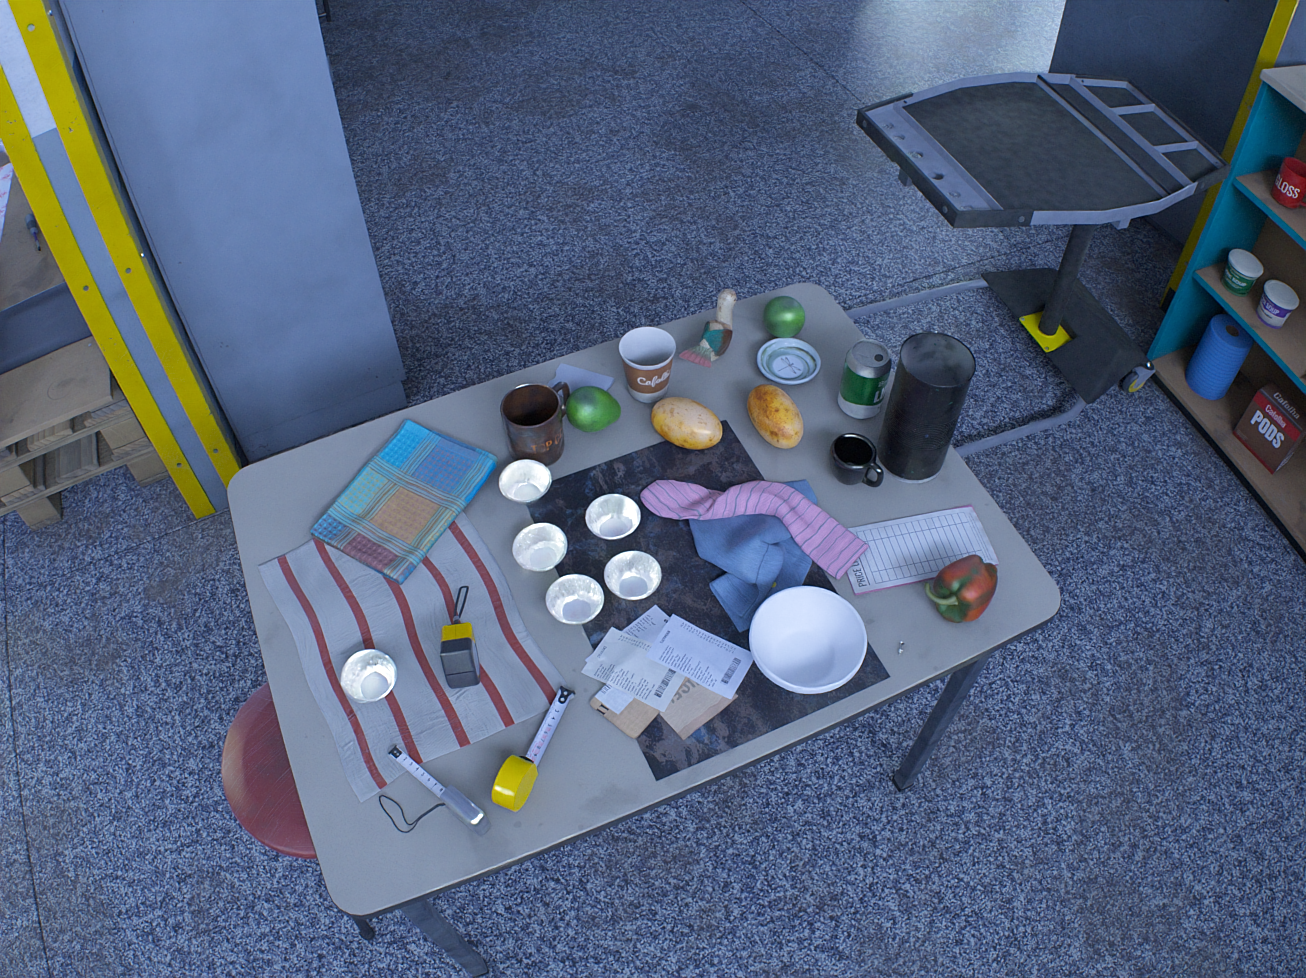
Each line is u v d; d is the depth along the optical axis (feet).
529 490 4.480
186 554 7.159
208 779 6.088
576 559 4.264
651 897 5.717
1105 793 6.040
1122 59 8.869
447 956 5.470
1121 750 6.218
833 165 10.057
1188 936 5.407
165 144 5.336
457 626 3.879
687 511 4.337
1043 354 8.420
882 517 4.400
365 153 10.288
